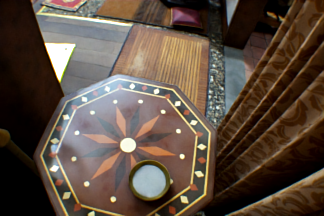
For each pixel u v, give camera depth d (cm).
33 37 59.6
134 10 172.3
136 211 37.9
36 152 41.7
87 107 49.5
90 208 37.1
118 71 131.2
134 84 54.9
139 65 135.9
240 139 63.8
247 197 62.1
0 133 32.6
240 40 152.2
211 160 45.4
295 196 31.8
